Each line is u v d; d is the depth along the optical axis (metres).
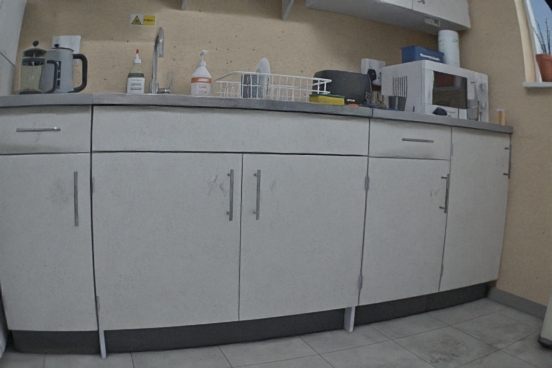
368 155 1.719
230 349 1.630
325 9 2.196
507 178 2.032
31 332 1.406
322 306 1.722
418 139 1.742
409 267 1.854
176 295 1.514
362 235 1.747
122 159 1.400
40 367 1.314
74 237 1.371
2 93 1.464
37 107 1.280
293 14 2.165
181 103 1.430
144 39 1.931
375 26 2.337
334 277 1.725
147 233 1.456
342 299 1.751
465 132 1.888
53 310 1.366
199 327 1.630
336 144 1.660
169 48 1.977
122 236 1.428
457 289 2.078
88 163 1.363
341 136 1.664
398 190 1.785
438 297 2.035
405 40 2.417
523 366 1.339
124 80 1.924
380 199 1.758
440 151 1.844
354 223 1.727
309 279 1.687
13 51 1.567
